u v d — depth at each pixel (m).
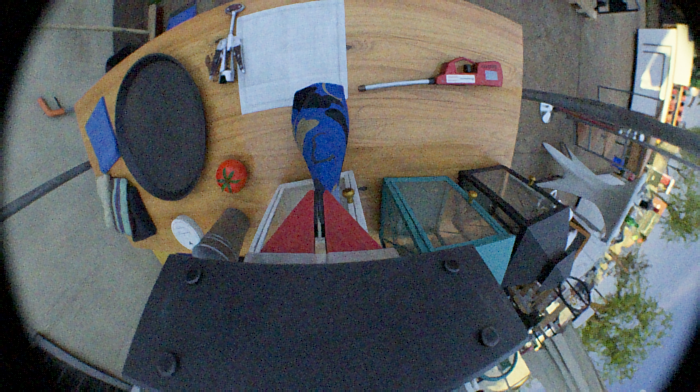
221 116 0.255
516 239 0.210
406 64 0.260
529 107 1.189
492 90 0.288
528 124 1.265
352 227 0.097
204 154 0.257
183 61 0.191
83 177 0.315
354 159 0.324
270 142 0.291
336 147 0.170
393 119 0.300
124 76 0.143
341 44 0.234
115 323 0.327
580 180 1.018
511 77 0.275
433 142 0.326
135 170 0.240
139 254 0.682
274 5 0.186
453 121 0.312
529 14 0.775
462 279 0.052
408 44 0.244
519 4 0.741
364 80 0.266
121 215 0.228
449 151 0.338
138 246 0.345
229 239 0.267
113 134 0.191
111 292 0.381
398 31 0.232
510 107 0.306
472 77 0.255
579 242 1.120
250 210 0.342
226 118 0.258
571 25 0.746
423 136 0.319
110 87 0.147
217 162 0.289
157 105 0.206
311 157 0.148
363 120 0.296
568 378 0.380
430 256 0.060
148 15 0.452
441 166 0.350
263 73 0.237
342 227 0.096
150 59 0.156
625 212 0.494
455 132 0.322
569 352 0.515
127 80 0.153
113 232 0.502
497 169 0.343
